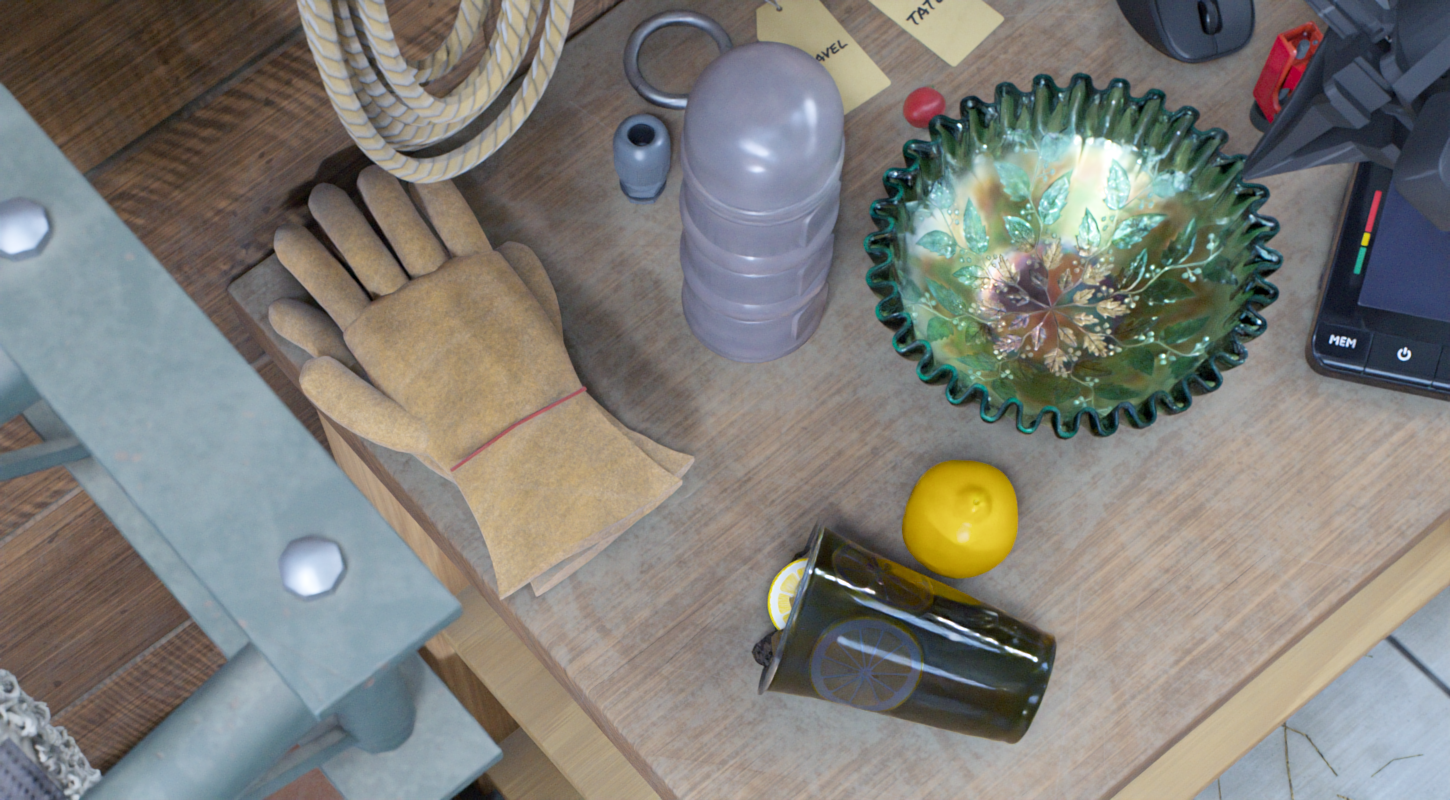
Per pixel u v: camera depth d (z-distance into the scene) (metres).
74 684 1.377
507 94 1.177
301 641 0.460
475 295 1.080
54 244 0.495
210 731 0.478
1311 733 1.883
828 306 1.128
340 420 1.073
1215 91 1.165
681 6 1.193
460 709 0.566
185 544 0.469
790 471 1.095
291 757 0.535
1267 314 1.118
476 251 1.093
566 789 1.772
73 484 1.195
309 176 1.123
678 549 1.082
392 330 1.077
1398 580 1.817
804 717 1.049
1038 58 1.175
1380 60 0.907
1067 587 1.069
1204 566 1.071
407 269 1.095
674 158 1.161
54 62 0.937
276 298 1.137
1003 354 1.100
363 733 0.543
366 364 1.078
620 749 1.075
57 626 1.304
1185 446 1.094
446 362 1.068
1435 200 0.871
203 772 0.477
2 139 0.505
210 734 0.478
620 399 1.112
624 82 1.178
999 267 1.120
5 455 0.561
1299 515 1.079
